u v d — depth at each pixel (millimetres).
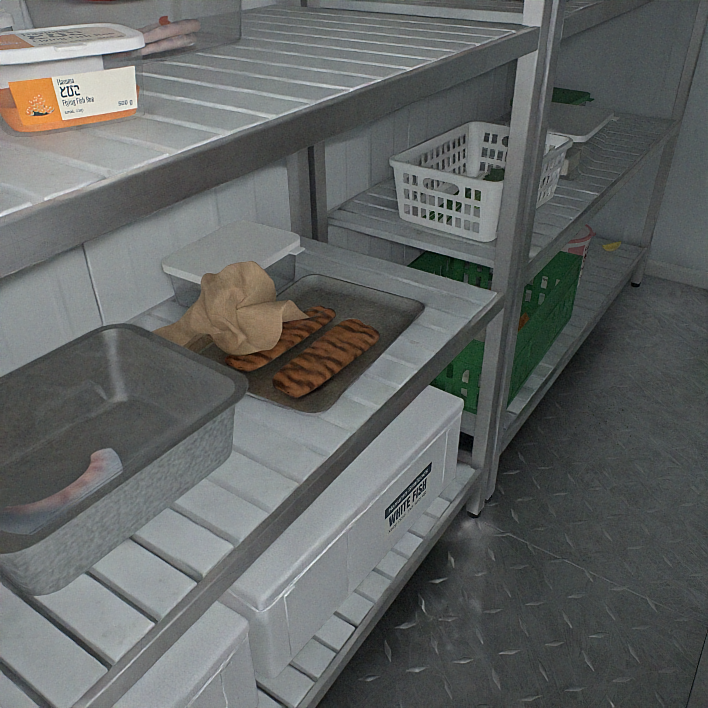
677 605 1312
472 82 1883
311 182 1378
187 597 668
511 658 1225
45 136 521
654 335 2114
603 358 2012
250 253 1119
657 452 1672
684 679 1189
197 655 852
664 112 2190
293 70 710
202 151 493
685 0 2017
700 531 1464
